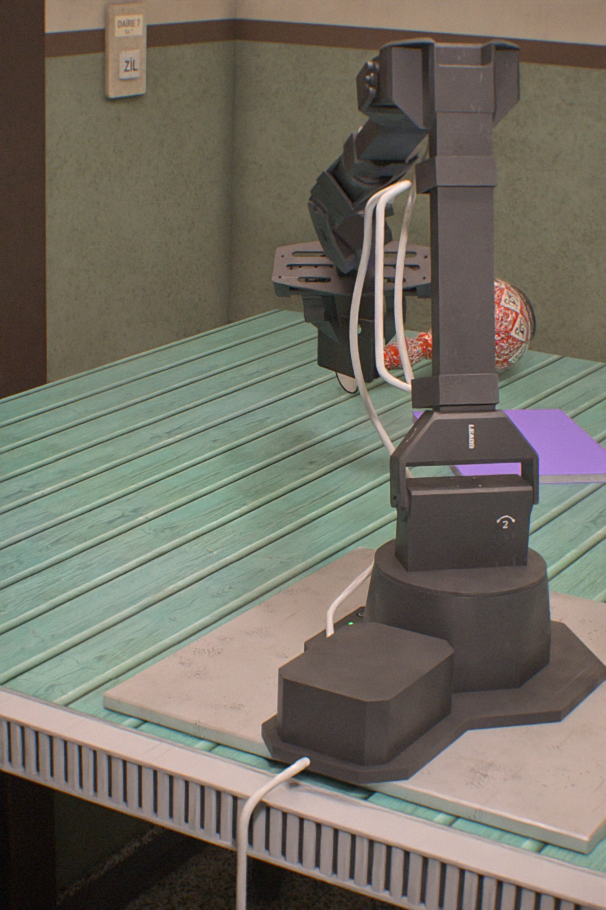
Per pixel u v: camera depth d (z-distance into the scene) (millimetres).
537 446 1825
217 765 1161
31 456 1775
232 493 1684
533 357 2228
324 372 2125
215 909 2633
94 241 2305
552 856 1053
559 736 1182
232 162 2557
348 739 1115
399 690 1117
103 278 2337
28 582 1451
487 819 1085
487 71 1215
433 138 1220
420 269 1646
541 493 1712
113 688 1234
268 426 1901
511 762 1144
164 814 1167
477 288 1227
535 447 1822
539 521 1634
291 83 2476
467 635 1210
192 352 2199
